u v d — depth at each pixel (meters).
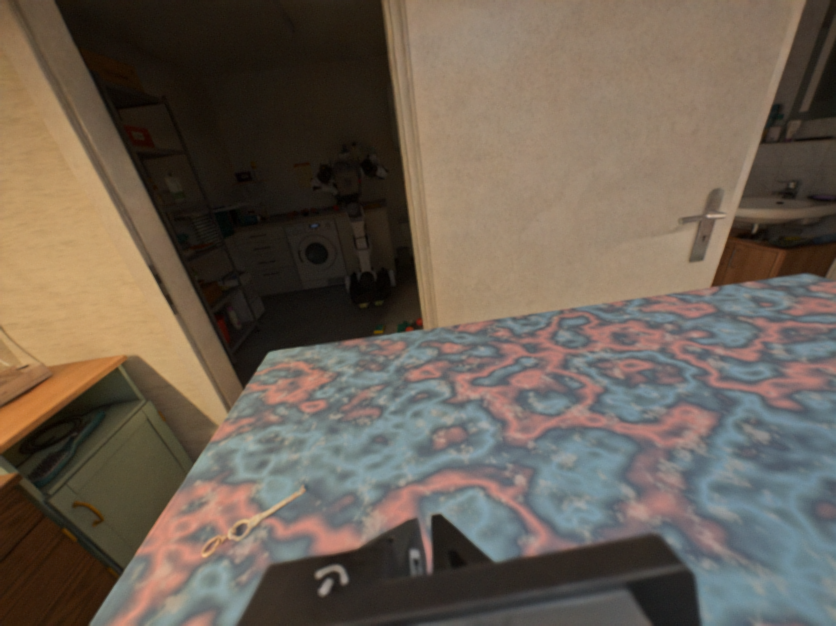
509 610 0.052
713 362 0.584
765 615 0.278
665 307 0.788
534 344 0.714
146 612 0.340
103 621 0.338
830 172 1.680
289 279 3.764
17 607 0.686
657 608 0.052
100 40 2.118
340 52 3.189
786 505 0.354
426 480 0.442
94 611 0.835
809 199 1.710
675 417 0.483
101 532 0.937
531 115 0.806
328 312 3.152
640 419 0.489
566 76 0.765
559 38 0.732
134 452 1.092
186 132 2.931
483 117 0.813
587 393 0.554
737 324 0.682
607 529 0.357
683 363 0.592
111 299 1.040
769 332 0.643
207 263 2.945
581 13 0.710
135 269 0.989
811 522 0.336
